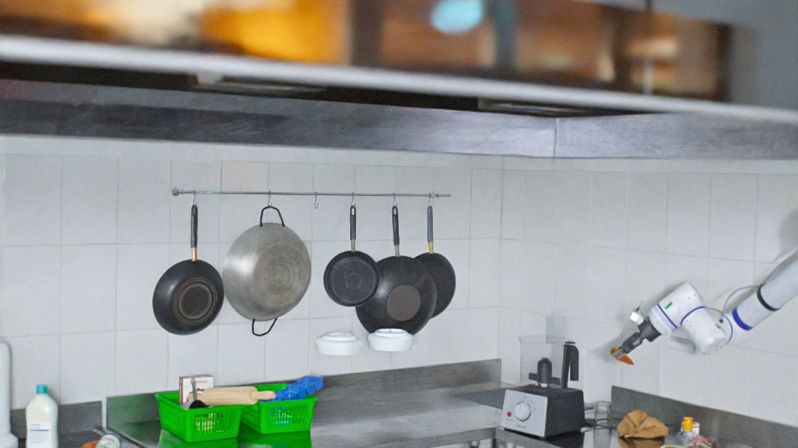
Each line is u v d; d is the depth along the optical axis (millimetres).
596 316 4416
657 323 3538
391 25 607
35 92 1875
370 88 2215
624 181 4292
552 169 4628
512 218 4829
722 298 3909
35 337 3706
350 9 592
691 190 4022
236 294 4040
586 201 4460
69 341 3776
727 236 3891
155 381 3968
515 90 658
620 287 4310
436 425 3969
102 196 3820
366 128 2277
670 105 740
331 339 3978
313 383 3888
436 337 4708
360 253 4357
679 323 3529
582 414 3929
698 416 3947
